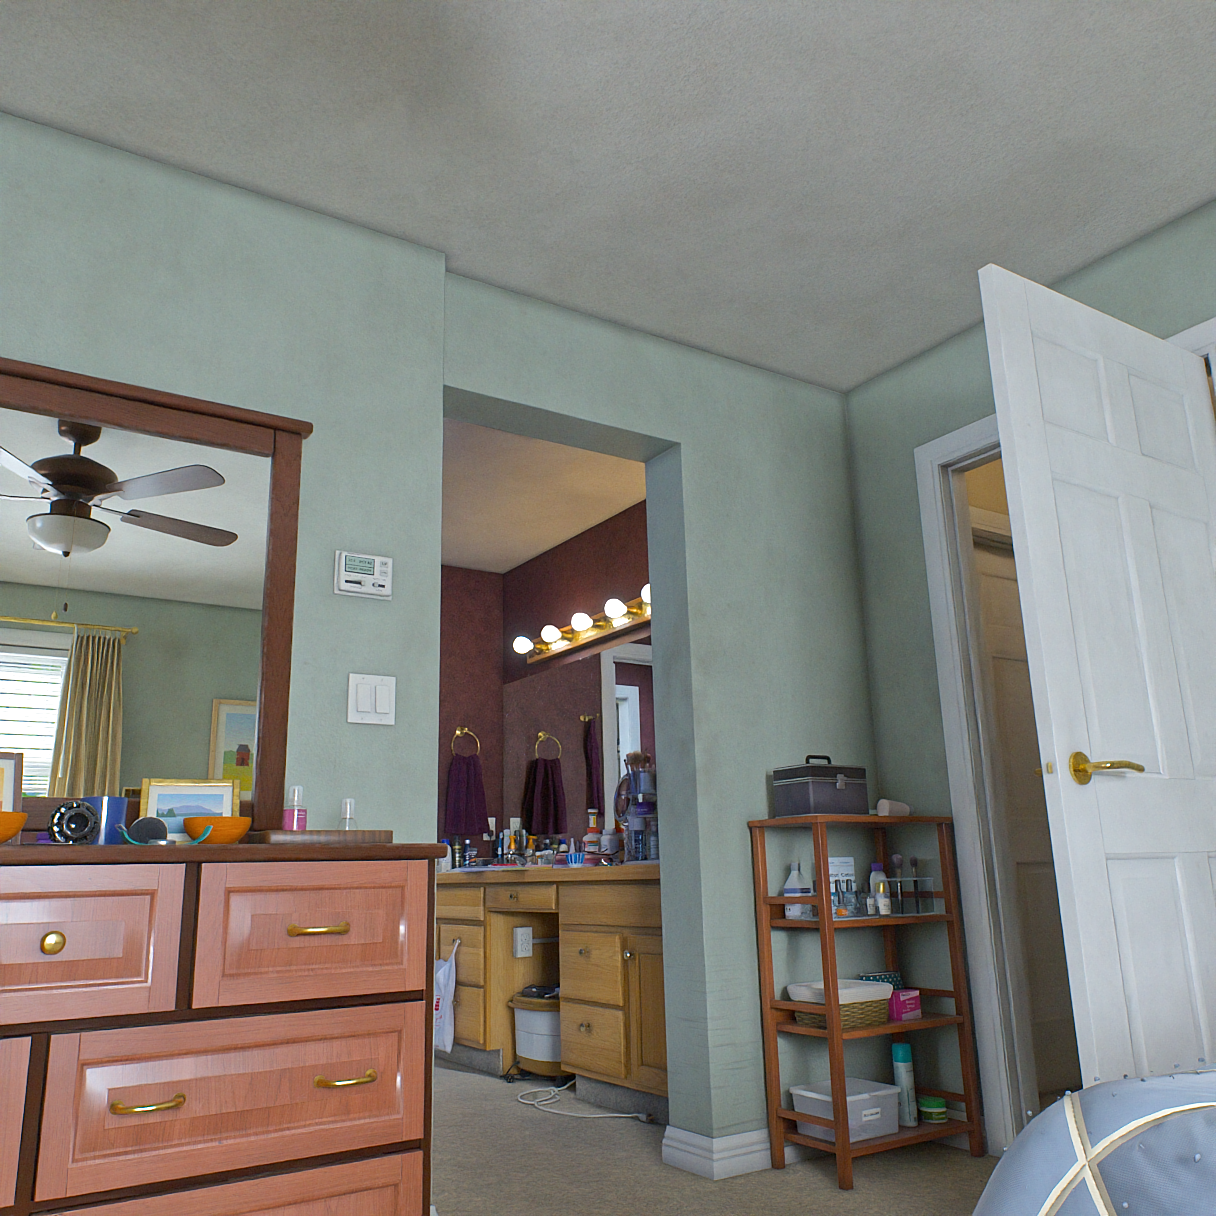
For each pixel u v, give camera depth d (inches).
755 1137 113.88
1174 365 103.30
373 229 109.81
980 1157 115.61
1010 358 87.56
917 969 128.31
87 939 64.27
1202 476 101.29
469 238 111.78
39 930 63.01
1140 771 79.97
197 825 75.04
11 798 73.42
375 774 96.86
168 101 91.21
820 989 113.17
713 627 127.36
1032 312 91.11
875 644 140.14
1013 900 123.33
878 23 84.77
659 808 126.07
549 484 182.20
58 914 63.83
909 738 133.51
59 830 70.44
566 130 96.00
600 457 171.04
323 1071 69.98
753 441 138.38
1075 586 85.62
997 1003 118.28
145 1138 63.75
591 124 95.31
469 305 118.39
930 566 133.22
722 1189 106.32
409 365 108.68
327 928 70.39
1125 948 78.51
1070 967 75.89
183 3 81.14
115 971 64.86
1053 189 106.15
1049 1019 149.64
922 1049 126.33
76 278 92.21
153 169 98.33
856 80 90.82
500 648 229.98
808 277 120.75
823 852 113.06
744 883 121.18
